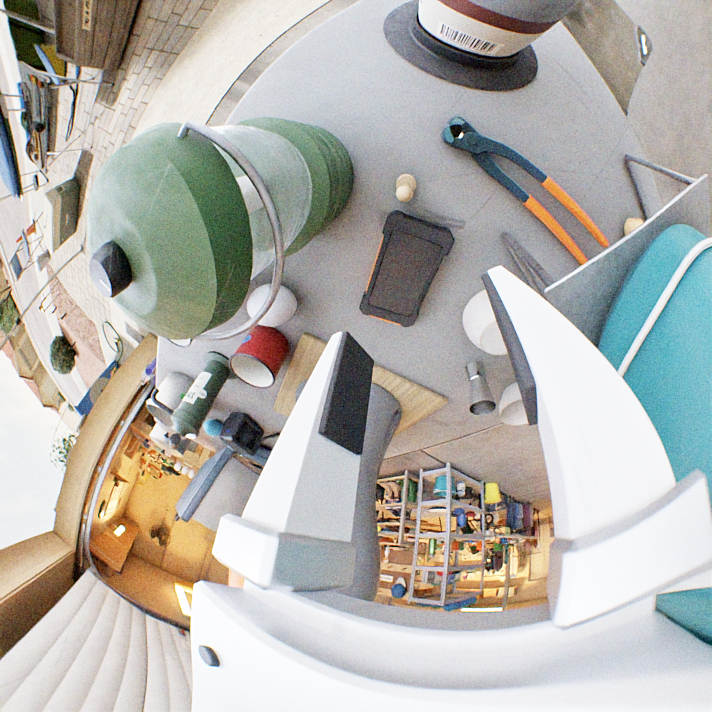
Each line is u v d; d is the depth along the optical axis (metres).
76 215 0.792
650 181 0.093
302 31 0.282
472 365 0.394
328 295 0.352
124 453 1.552
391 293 0.315
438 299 0.328
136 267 0.072
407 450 0.681
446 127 0.163
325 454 0.052
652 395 0.079
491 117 0.153
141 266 0.072
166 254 0.070
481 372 0.380
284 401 0.569
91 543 0.682
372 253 0.296
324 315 0.380
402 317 0.339
